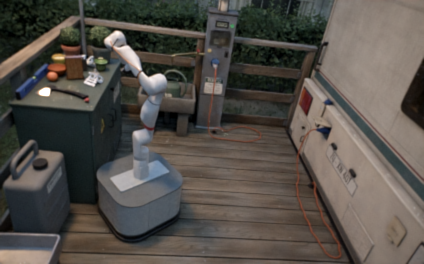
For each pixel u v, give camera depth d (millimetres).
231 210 2318
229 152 2949
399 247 1688
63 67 2177
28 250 1693
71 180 2079
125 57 1605
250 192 2514
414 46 1796
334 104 2643
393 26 1988
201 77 3082
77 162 2008
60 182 1863
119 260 1859
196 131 3190
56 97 1883
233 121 3442
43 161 1728
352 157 2191
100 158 2140
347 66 2490
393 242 1734
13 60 1859
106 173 2034
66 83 2057
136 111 3312
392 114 1927
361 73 2291
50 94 1905
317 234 2234
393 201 1758
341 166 2316
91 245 1919
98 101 1919
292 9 5642
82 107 1825
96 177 2080
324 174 2569
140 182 1988
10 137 3445
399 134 1853
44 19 4248
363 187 2040
